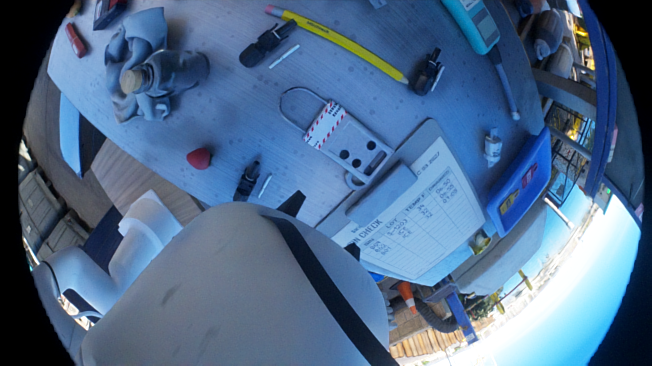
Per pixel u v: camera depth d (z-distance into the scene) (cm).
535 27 24.9
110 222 69.0
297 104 18.7
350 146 20.6
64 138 36.6
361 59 17.0
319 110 19.3
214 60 14.7
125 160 26.3
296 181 23.3
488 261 48.0
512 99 18.7
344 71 17.5
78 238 83.2
